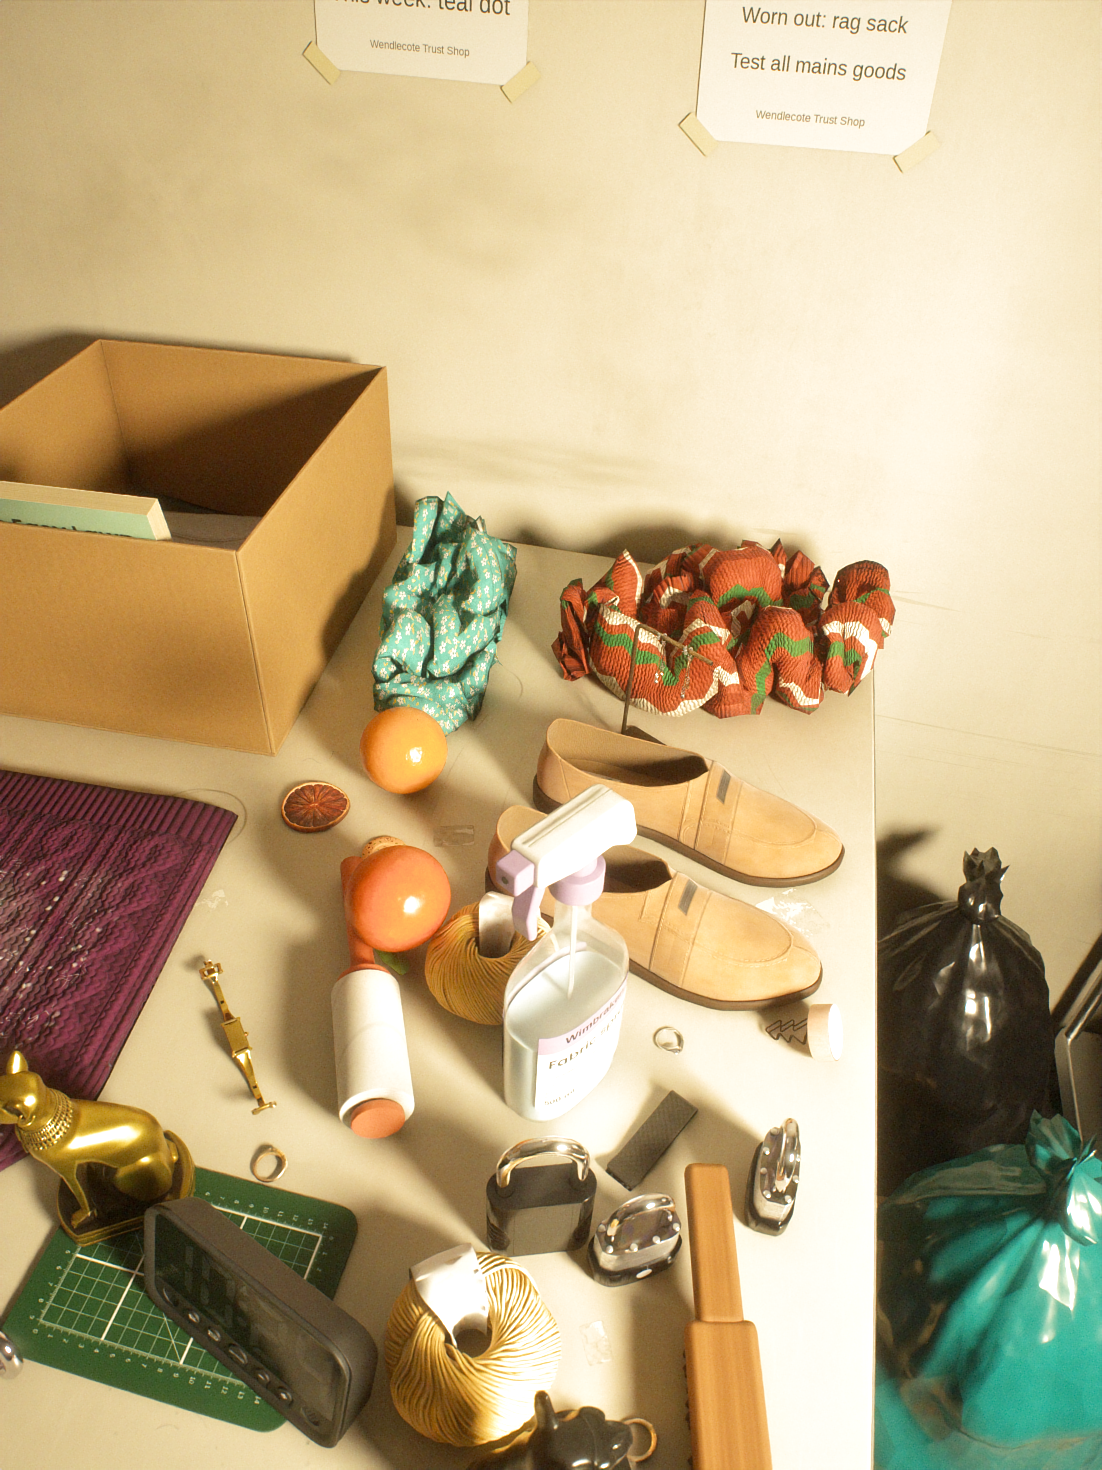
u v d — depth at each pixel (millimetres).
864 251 996
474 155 1019
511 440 1211
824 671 991
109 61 1031
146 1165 607
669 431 1161
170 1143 654
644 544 1260
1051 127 894
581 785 876
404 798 932
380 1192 660
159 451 1231
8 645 930
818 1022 727
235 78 1018
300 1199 651
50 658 932
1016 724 1305
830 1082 734
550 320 1110
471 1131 695
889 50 883
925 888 1522
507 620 1148
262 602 881
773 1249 643
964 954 1261
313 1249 627
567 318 1104
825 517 1185
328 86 1005
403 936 743
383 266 1111
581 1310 611
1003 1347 821
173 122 1058
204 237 1132
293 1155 676
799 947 776
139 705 951
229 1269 533
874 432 1109
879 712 1340
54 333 1250
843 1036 764
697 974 767
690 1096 722
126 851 849
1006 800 1385
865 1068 744
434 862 768
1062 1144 830
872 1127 709
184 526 1174
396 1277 621
